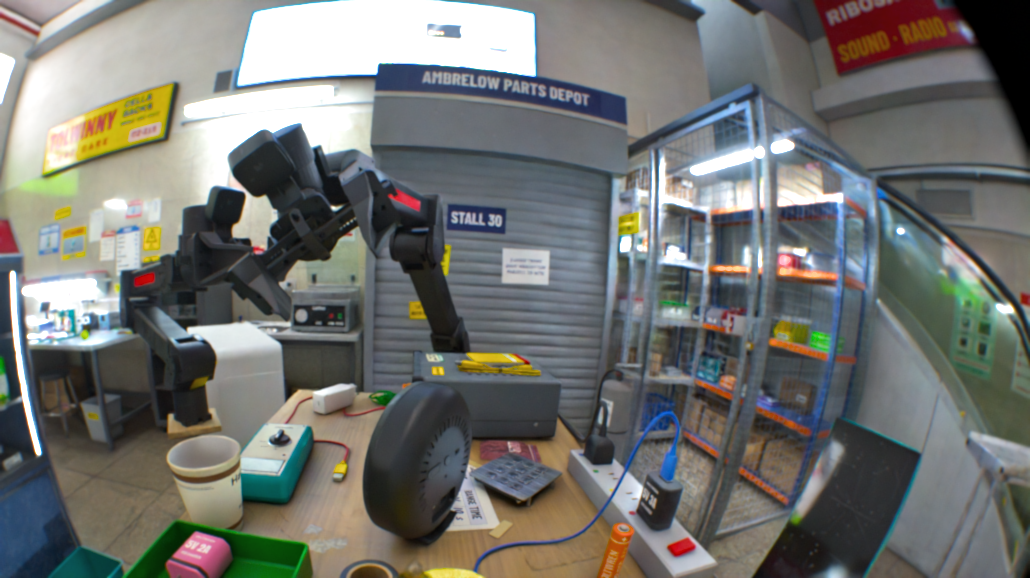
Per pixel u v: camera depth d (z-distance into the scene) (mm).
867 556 99
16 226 2175
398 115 1852
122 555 1129
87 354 2593
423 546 341
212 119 2293
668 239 2778
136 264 2483
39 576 607
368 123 2434
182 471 273
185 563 229
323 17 2124
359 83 2351
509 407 582
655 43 2358
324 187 398
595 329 2365
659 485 312
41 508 699
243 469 381
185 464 319
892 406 1132
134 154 2262
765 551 1317
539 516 395
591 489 427
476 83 1833
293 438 476
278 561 284
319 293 2166
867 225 1200
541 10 2267
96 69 1945
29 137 1955
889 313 1215
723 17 2913
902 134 1435
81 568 779
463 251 2213
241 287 297
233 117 2312
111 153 2194
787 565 148
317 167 378
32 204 2164
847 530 119
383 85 1801
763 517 1595
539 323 2331
